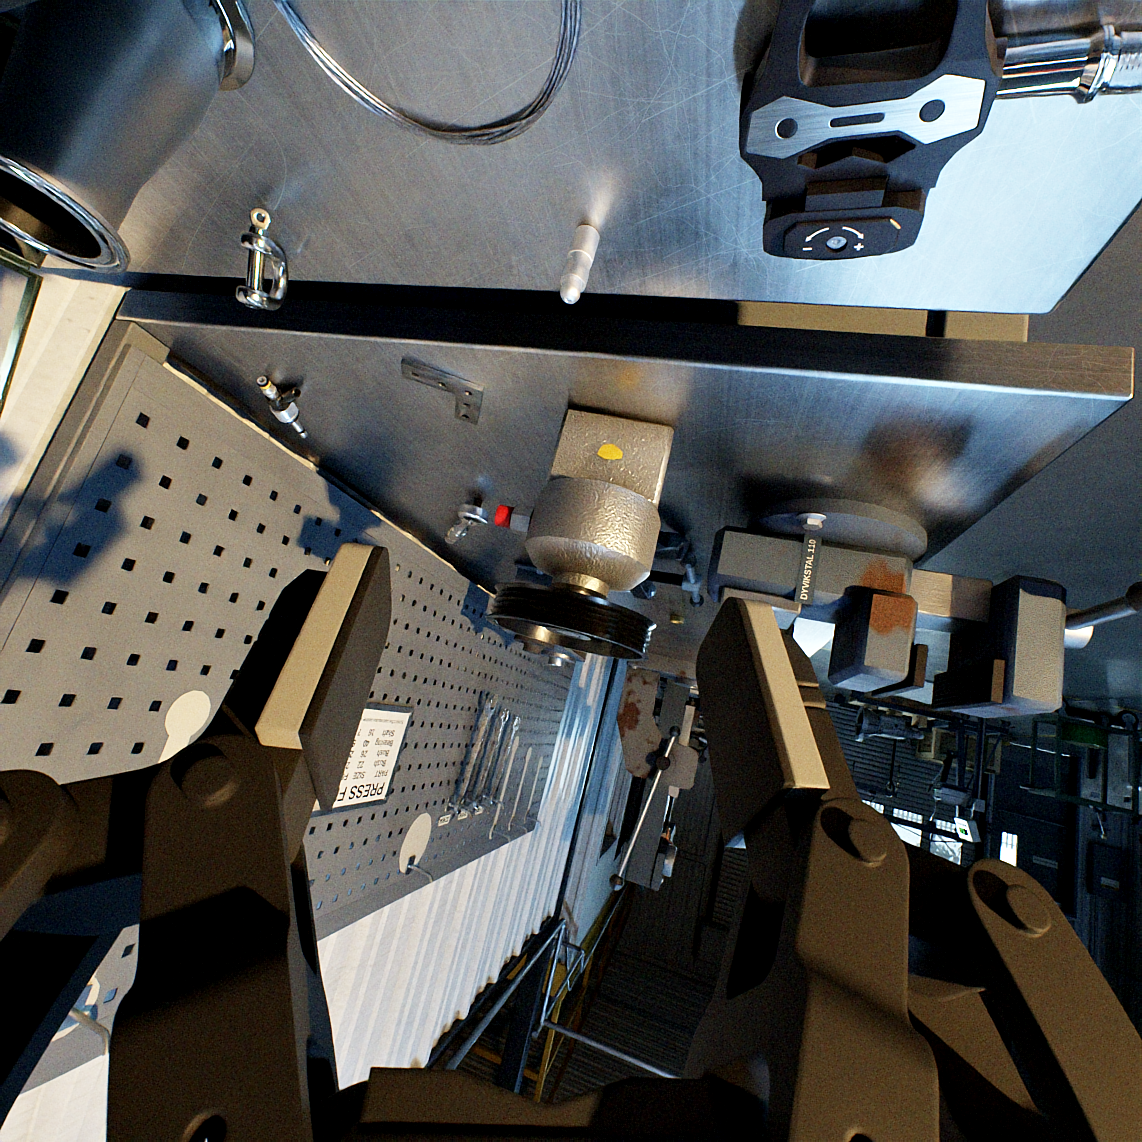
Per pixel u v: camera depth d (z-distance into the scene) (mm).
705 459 437
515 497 631
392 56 204
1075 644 439
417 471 628
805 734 81
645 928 8763
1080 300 1229
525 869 2092
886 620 429
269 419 585
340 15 195
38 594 414
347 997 1016
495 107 212
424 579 933
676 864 8919
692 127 201
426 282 318
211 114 247
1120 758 5526
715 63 181
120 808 62
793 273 250
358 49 205
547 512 374
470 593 1107
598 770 4128
